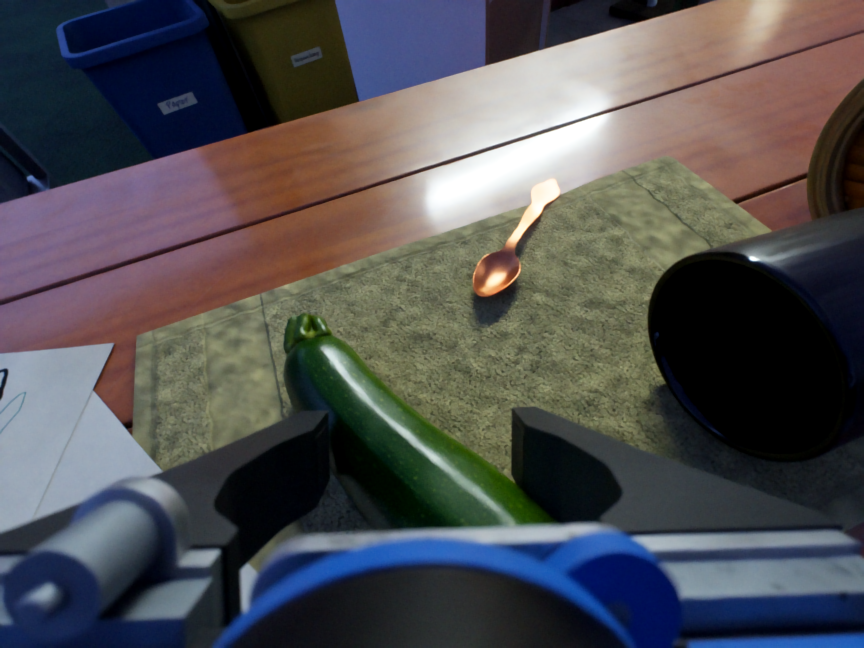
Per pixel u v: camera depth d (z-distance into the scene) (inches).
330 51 57.24
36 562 2.02
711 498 3.25
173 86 50.14
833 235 5.17
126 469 7.27
